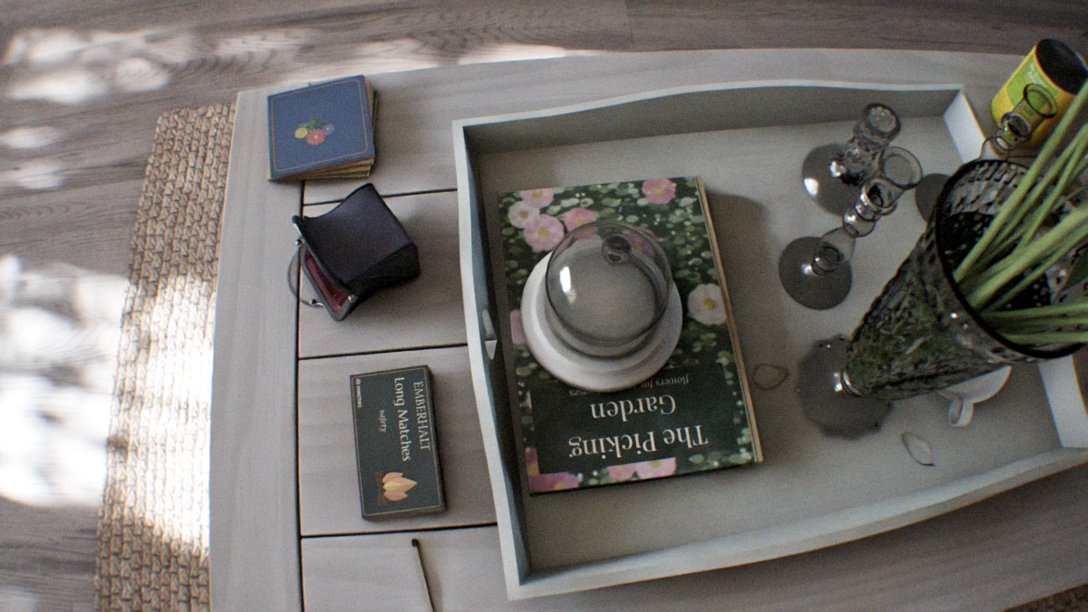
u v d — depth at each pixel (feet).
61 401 3.486
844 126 2.221
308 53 4.415
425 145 2.193
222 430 1.836
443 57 4.396
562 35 4.478
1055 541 1.716
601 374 1.754
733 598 1.688
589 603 1.685
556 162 2.142
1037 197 1.143
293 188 2.130
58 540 3.188
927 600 1.669
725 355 1.836
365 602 1.675
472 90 2.278
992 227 0.922
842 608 1.671
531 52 4.418
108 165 4.085
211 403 1.865
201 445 3.386
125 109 4.257
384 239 1.844
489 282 1.946
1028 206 1.165
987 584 1.678
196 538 3.203
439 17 4.534
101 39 4.517
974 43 4.608
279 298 1.989
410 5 4.578
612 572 1.588
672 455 1.734
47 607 3.045
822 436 1.825
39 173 4.068
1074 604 3.055
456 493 1.789
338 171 2.117
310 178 2.137
